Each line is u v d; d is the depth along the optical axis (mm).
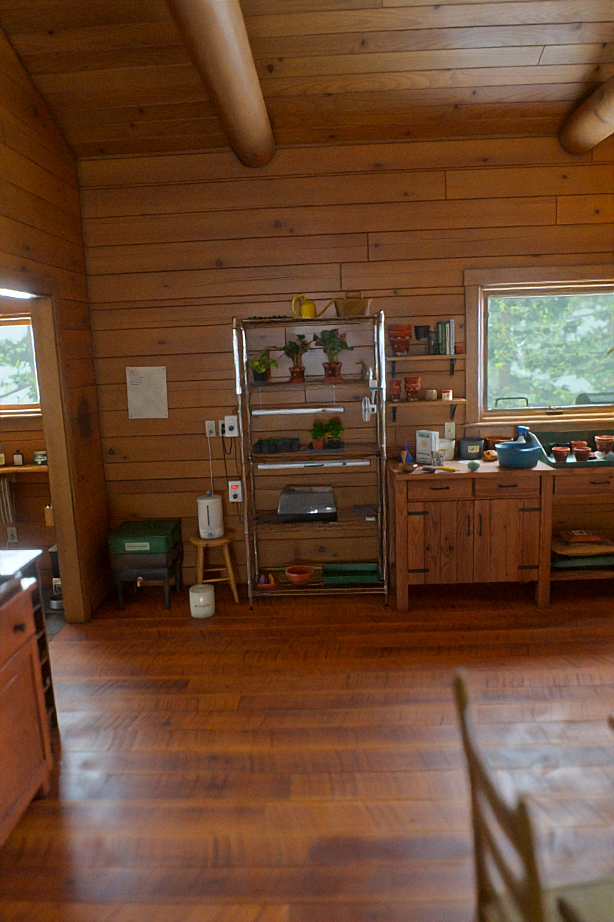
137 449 4581
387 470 4549
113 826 2330
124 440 4573
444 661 3454
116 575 4260
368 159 4189
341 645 3693
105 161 4243
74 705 3162
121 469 4611
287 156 4202
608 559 4116
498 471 3909
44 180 3740
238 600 4374
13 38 3312
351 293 4343
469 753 1247
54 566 4757
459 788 2460
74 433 4089
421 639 3723
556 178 4170
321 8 3204
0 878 2100
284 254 4313
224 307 4388
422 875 2057
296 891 2017
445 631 3811
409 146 4166
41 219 3690
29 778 2339
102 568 4503
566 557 4166
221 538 4322
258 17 3246
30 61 3462
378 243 4280
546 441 4396
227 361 4451
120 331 4438
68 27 3263
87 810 2418
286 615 4137
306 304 3976
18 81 3429
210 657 3611
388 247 4282
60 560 4073
